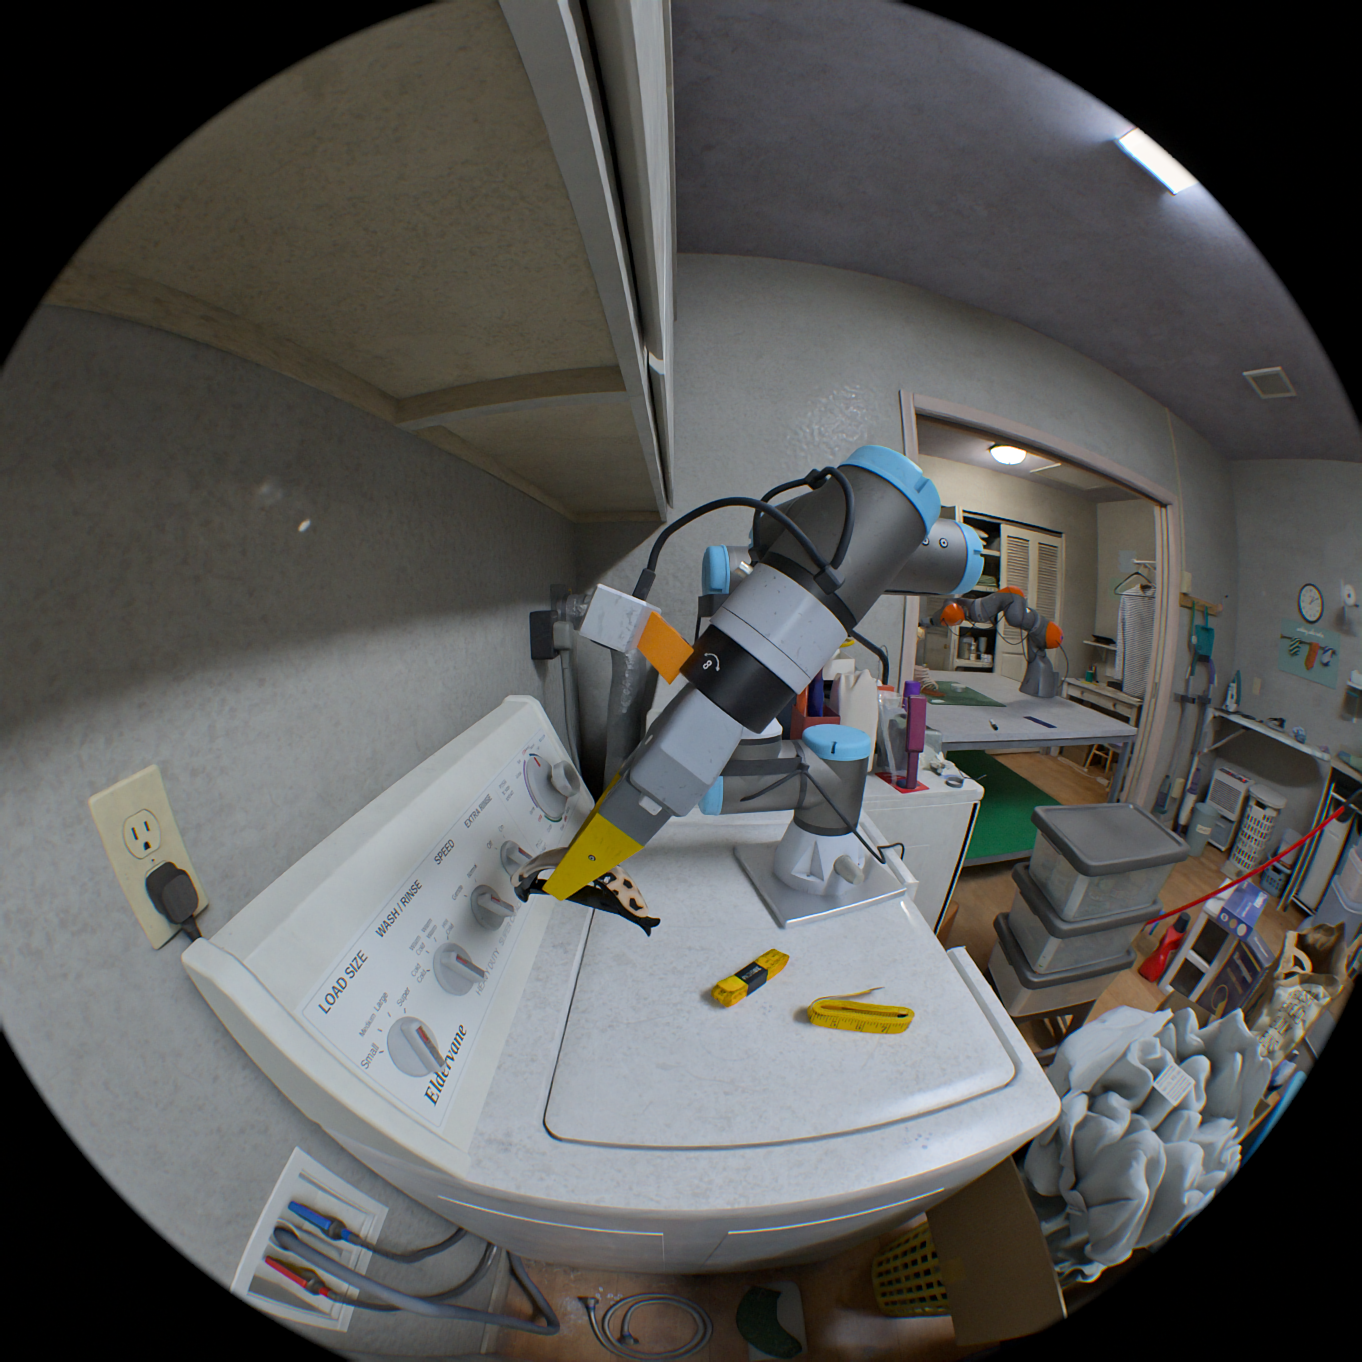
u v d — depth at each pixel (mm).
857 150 517
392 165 85
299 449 294
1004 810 2037
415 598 553
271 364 215
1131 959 647
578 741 1626
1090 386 1204
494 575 828
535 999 397
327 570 371
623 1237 222
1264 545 997
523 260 216
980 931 1485
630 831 221
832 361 1310
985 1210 180
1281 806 824
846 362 1307
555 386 425
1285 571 837
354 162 69
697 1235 215
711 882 612
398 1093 203
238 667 263
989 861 1679
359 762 437
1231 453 1017
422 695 583
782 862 587
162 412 131
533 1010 381
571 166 108
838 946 469
